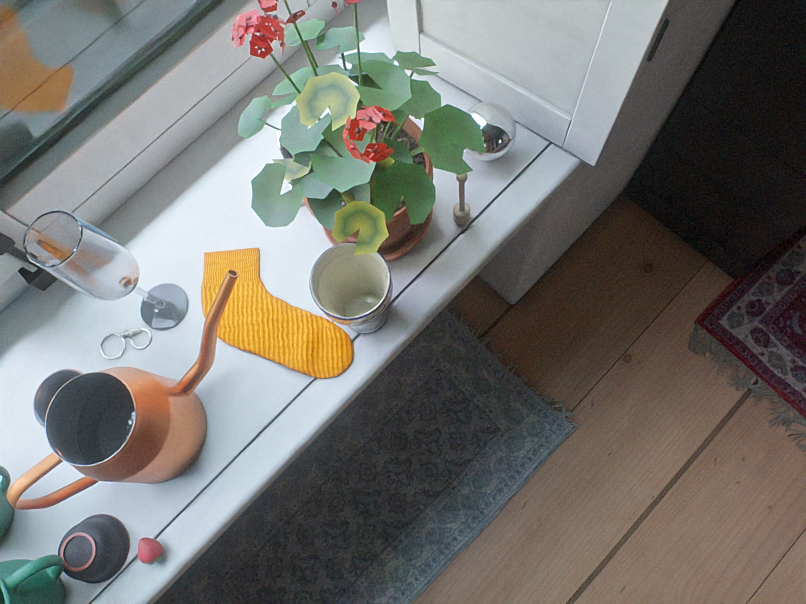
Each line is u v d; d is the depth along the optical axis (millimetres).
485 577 1435
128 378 582
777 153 1186
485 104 699
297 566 1465
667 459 1480
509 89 714
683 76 1145
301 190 533
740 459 1468
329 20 825
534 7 587
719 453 1475
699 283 1594
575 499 1469
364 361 696
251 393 695
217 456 678
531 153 754
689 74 1180
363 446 1533
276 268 735
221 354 710
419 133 625
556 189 750
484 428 1524
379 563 1454
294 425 682
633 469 1479
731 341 1541
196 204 767
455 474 1499
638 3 501
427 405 1551
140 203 773
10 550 665
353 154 464
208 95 754
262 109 558
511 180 746
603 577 1418
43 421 667
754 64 1076
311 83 510
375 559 1457
